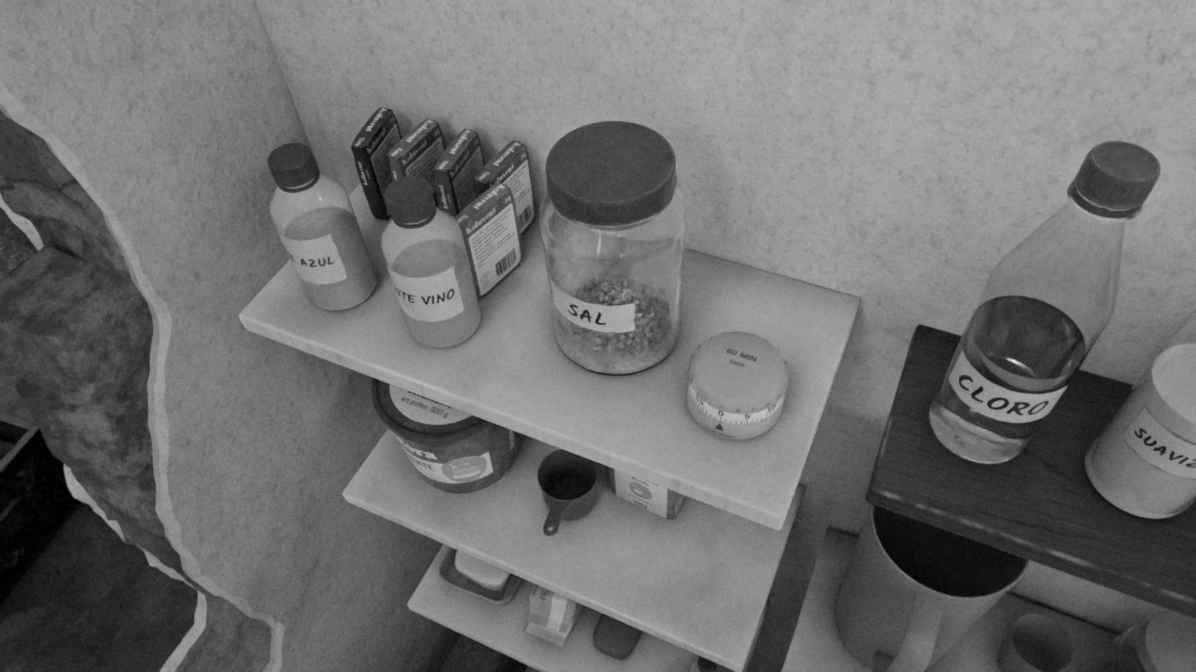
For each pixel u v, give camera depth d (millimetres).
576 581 838
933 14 475
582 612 1144
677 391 610
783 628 1192
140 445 777
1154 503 522
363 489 917
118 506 850
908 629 649
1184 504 521
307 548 1047
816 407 595
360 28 679
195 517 839
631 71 594
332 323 670
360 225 742
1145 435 494
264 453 910
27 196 687
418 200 551
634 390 613
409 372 635
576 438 590
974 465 570
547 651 1114
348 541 1137
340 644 1206
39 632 1711
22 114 562
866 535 707
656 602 820
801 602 1105
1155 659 685
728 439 582
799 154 585
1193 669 678
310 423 971
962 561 788
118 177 641
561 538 868
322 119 788
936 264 603
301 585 1061
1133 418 504
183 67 665
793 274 672
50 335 659
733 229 664
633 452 580
